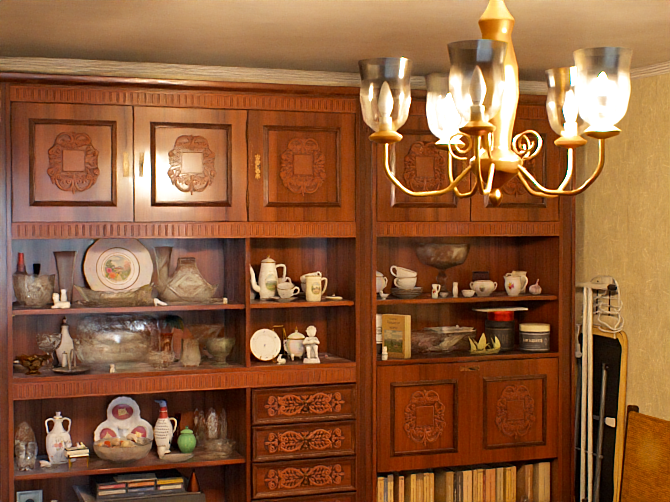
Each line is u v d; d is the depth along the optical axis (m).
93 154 4.160
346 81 4.892
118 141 4.198
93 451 4.548
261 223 4.397
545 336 4.871
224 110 4.334
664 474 4.488
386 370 4.597
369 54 4.345
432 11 3.461
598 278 5.084
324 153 4.480
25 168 4.085
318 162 4.464
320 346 4.872
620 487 4.800
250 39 3.985
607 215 5.010
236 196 4.360
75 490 4.527
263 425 4.424
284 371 4.446
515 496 4.890
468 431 4.734
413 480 4.718
